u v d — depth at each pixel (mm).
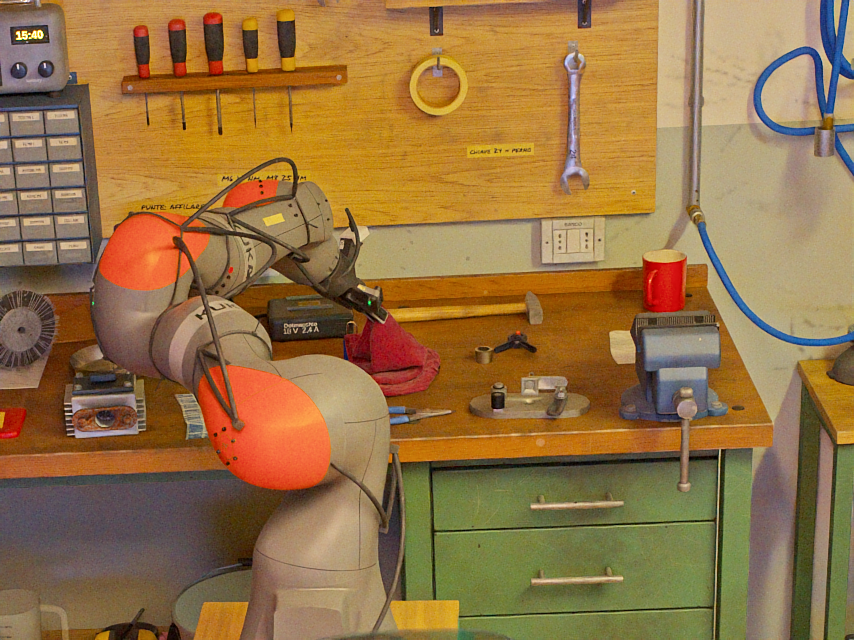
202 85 3909
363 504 2941
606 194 4022
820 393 4013
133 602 4426
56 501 4339
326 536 2935
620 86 3940
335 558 2934
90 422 3565
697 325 3433
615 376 3705
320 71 3898
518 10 3889
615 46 3911
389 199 4037
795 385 4196
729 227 4071
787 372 4185
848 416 3906
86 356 3873
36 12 3811
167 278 3147
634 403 3545
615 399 3610
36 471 3550
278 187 3481
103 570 4398
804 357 4172
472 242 4097
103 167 4027
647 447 3503
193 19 3911
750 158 4017
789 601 4385
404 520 2932
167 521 4350
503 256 4106
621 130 3973
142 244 3132
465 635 3738
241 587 4024
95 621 4446
